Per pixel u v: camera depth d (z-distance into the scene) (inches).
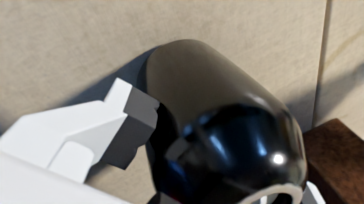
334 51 5.74
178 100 2.93
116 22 3.84
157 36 4.18
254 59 5.14
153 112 2.81
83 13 3.62
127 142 2.68
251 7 4.40
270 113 2.64
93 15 3.68
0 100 4.00
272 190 2.41
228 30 4.54
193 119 2.62
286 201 2.86
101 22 3.77
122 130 2.60
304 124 7.16
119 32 3.94
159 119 3.00
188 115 2.68
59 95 4.26
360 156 6.45
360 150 6.56
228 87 2.85
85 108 2.18
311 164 6.69
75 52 3.91
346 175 6.22
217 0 4.13
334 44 5.60
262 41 4.93
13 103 4.09
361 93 7.12
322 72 6.07
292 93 6.17
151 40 4.19
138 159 5.85
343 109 7.33
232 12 4.35
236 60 5.01
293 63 5.56
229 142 2.43
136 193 6.62
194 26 4.28
